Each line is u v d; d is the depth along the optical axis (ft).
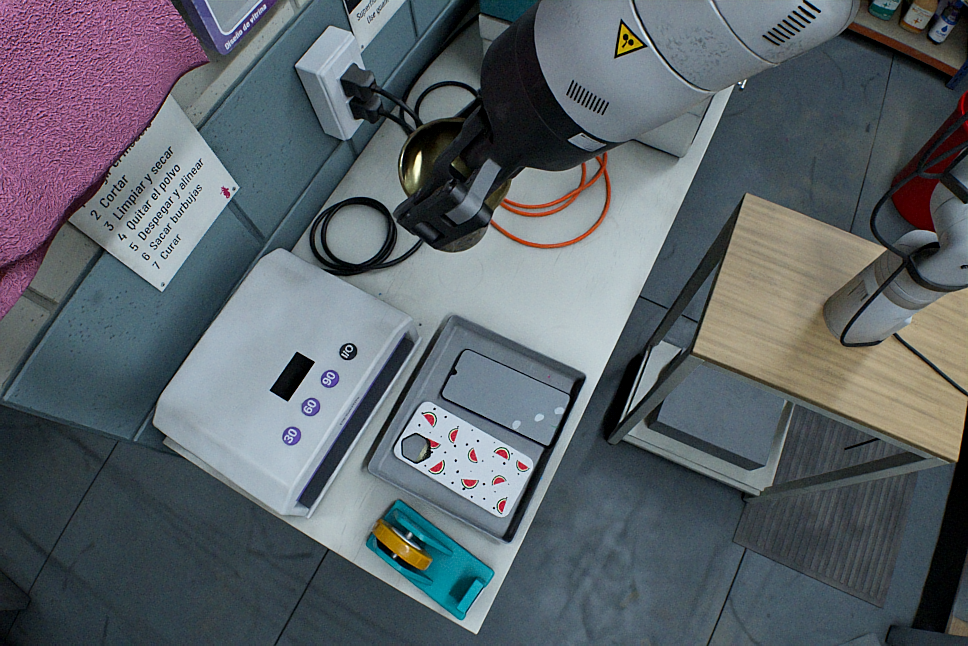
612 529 5.007
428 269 2.459
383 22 2.361
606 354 2.299
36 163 0.795
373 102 2.196
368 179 2.631
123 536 5.100
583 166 2.594
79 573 4.983
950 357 2.634
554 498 5.116
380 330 2.014
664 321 4.595
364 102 2.200
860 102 6.577
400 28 2.518
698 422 4.476
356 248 2.507
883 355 2.652
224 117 1.820
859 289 2.412
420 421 2.177
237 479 1.895
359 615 4.827
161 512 5.172
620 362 5.534
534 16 0.730
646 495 5.097
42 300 1.482
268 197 2.227
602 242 2.476
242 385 1.961
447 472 2.108
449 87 2.807
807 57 6.843
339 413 1.918
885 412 2.556
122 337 1.818
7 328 1.395
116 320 1.763
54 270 1.469
